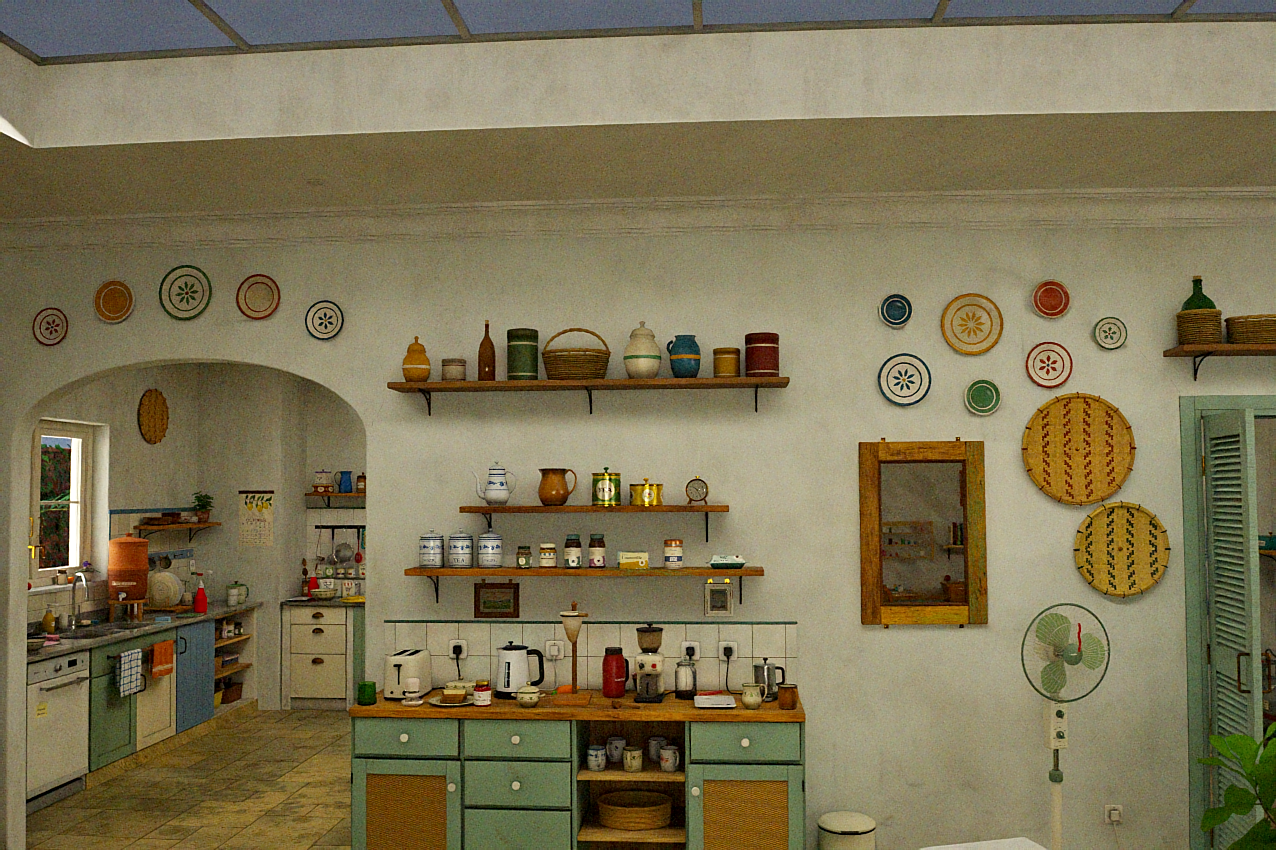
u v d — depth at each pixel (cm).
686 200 486.3
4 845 508.5
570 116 390.5
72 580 730.1
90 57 402.7
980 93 379.9
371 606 501.9
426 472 503.7
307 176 449.9
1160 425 479.9
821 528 488.6
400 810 446.7
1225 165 437.2
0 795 510.1
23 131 399.1
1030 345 486.4
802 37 385.9
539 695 450.5
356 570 944.8
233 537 898.2
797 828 433.6
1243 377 478.4
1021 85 379.0
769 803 435.7
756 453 492.7
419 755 448.8
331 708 886.5
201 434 905.6
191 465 894.2
